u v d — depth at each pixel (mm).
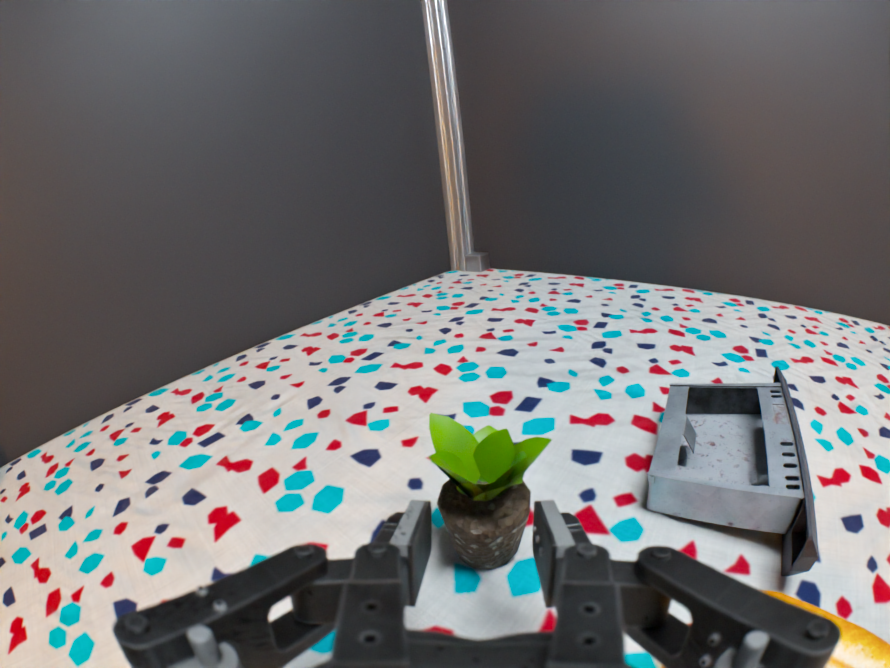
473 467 166
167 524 189
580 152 574
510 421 279
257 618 58
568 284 617
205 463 254
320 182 531
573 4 458
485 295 603
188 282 407
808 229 365
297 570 73
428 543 119
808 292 392
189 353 421
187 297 409
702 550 141
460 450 167
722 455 191
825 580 87
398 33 572
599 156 556
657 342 371
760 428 197
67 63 199
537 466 228
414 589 90
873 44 140
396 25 563
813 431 187
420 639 54
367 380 368
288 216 502
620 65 465
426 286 700
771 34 275
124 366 353
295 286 533
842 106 244
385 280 671
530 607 138
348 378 376
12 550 118
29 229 230
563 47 509
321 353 446
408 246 701
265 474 242
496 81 614
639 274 586
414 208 696
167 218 369
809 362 271
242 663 51
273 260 497
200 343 431
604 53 472
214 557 169
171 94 328
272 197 476
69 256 279
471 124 686
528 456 150
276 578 68
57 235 262
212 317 440
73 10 166
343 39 492
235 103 398
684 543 149
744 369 289
